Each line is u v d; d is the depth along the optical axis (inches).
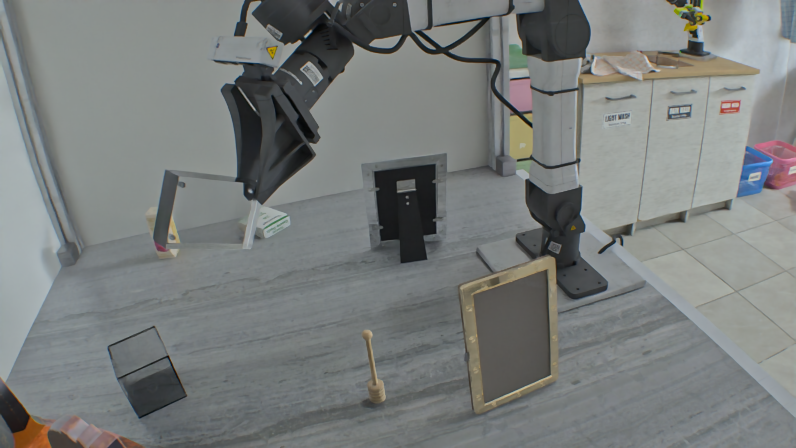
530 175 30.20
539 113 27.27
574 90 26.26
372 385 24.08
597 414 22.36
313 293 32.90
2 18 29.44
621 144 87.61
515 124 82.14
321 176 45.03
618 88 82.18
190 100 38.71
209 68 38.03
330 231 40.05
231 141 41.27
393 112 44.23
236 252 38.27
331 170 45.05
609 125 85.08
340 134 43.78
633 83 82.48
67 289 35.06
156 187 41.00
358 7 20.83
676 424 21.03
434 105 44.98
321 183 45.33
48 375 26.45
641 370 24.42
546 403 23.38
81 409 24.10
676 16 100.37
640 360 25.05
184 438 22.63
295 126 20.28
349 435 22.68
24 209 32.96
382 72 42.31
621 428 21.42
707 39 105.14
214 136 40.64
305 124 21.87
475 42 43.30
